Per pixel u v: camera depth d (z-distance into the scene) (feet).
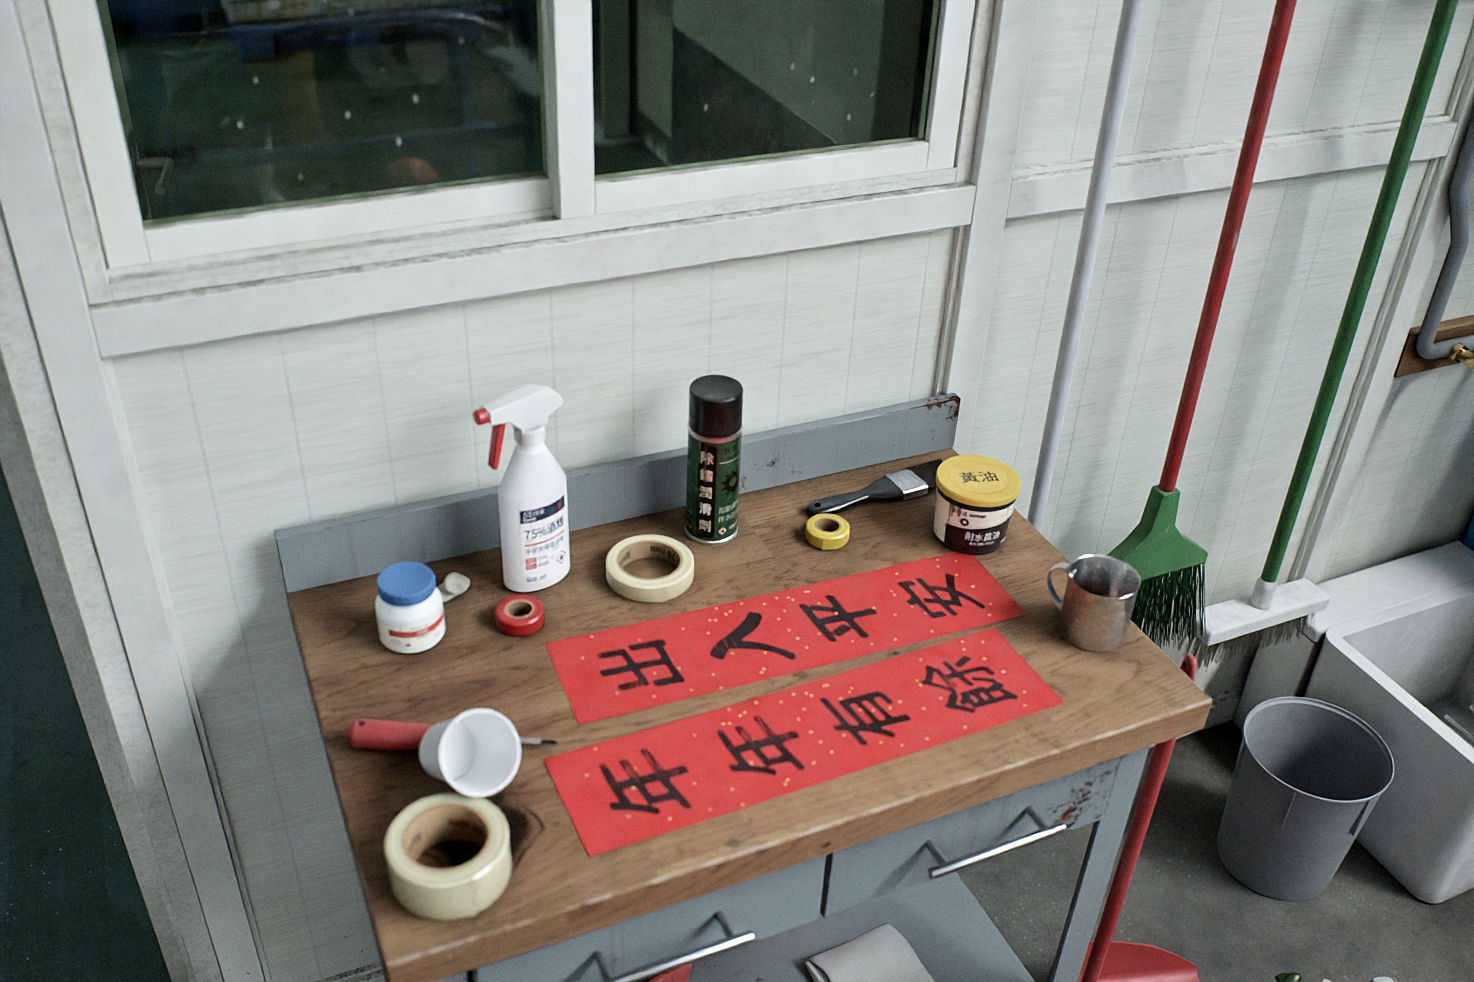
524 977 4.151
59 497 4.548
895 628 5.005
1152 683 4.802
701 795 4.283
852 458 5.852
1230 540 7.583
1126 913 7.245
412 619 4.699
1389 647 7.926
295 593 5.049
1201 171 5.875
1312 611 7.456
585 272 4.905
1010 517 5.384
